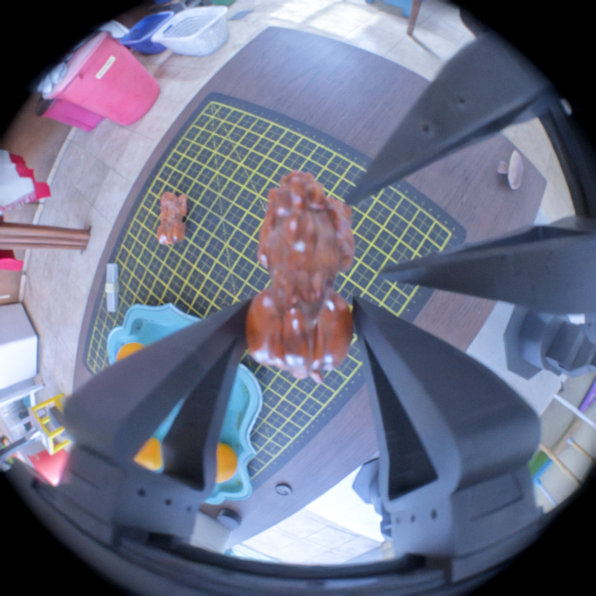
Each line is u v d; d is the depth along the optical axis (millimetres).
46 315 1491
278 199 80
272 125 282
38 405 1224
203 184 307
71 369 1480
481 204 253
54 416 1333
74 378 415
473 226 259
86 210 1268
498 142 230
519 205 239
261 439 337
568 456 514
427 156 55
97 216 1251
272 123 282
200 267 320
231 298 318
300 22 880
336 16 833
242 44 962
